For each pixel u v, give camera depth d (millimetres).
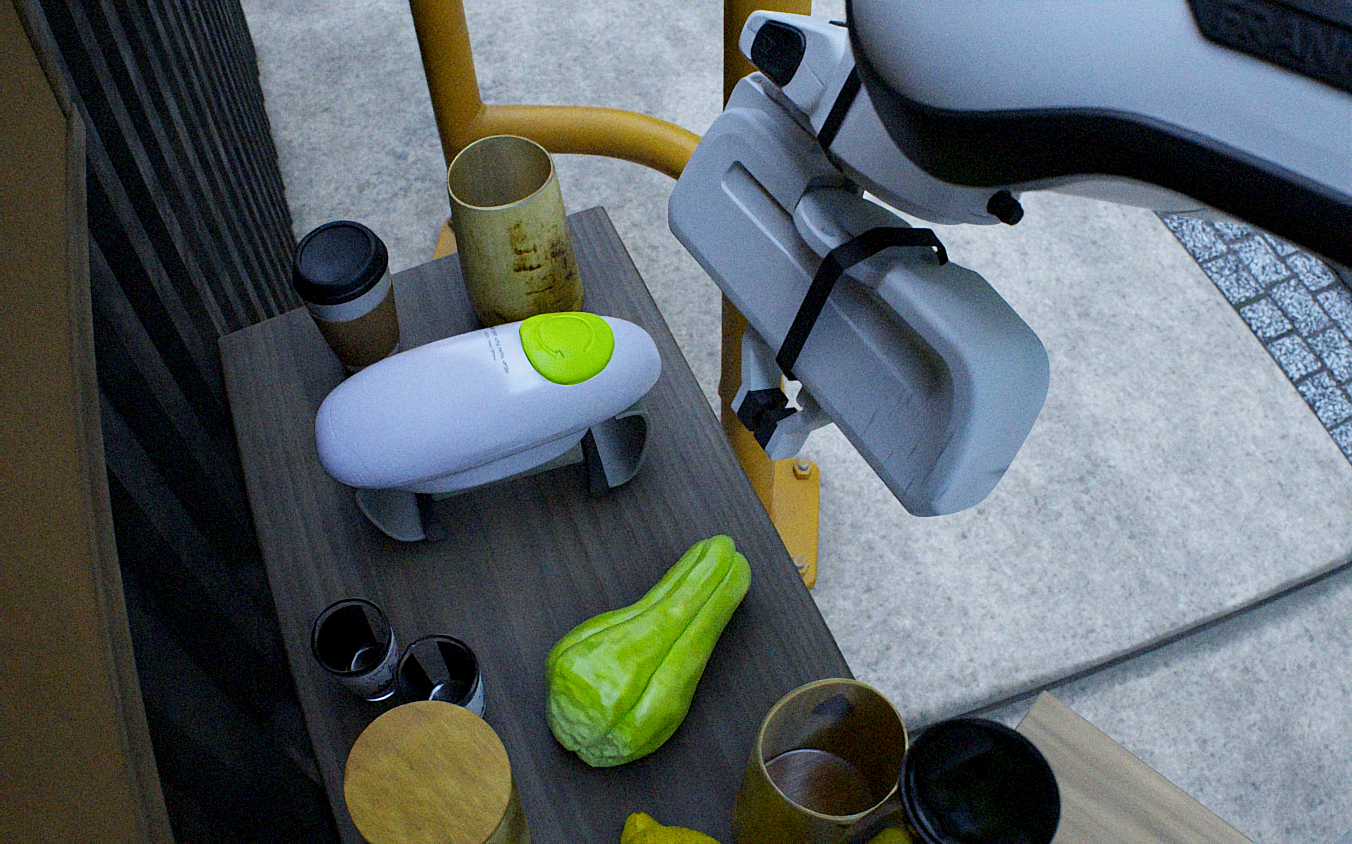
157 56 944
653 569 699
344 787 491
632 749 594
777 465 1818
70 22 574
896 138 283
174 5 1122
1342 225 190
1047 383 414
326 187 2228
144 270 627
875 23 259
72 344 374
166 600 509
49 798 229
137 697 316
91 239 513
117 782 278
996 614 1707
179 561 507
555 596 689
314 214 2186
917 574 1747
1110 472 1844
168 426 586
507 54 2453
